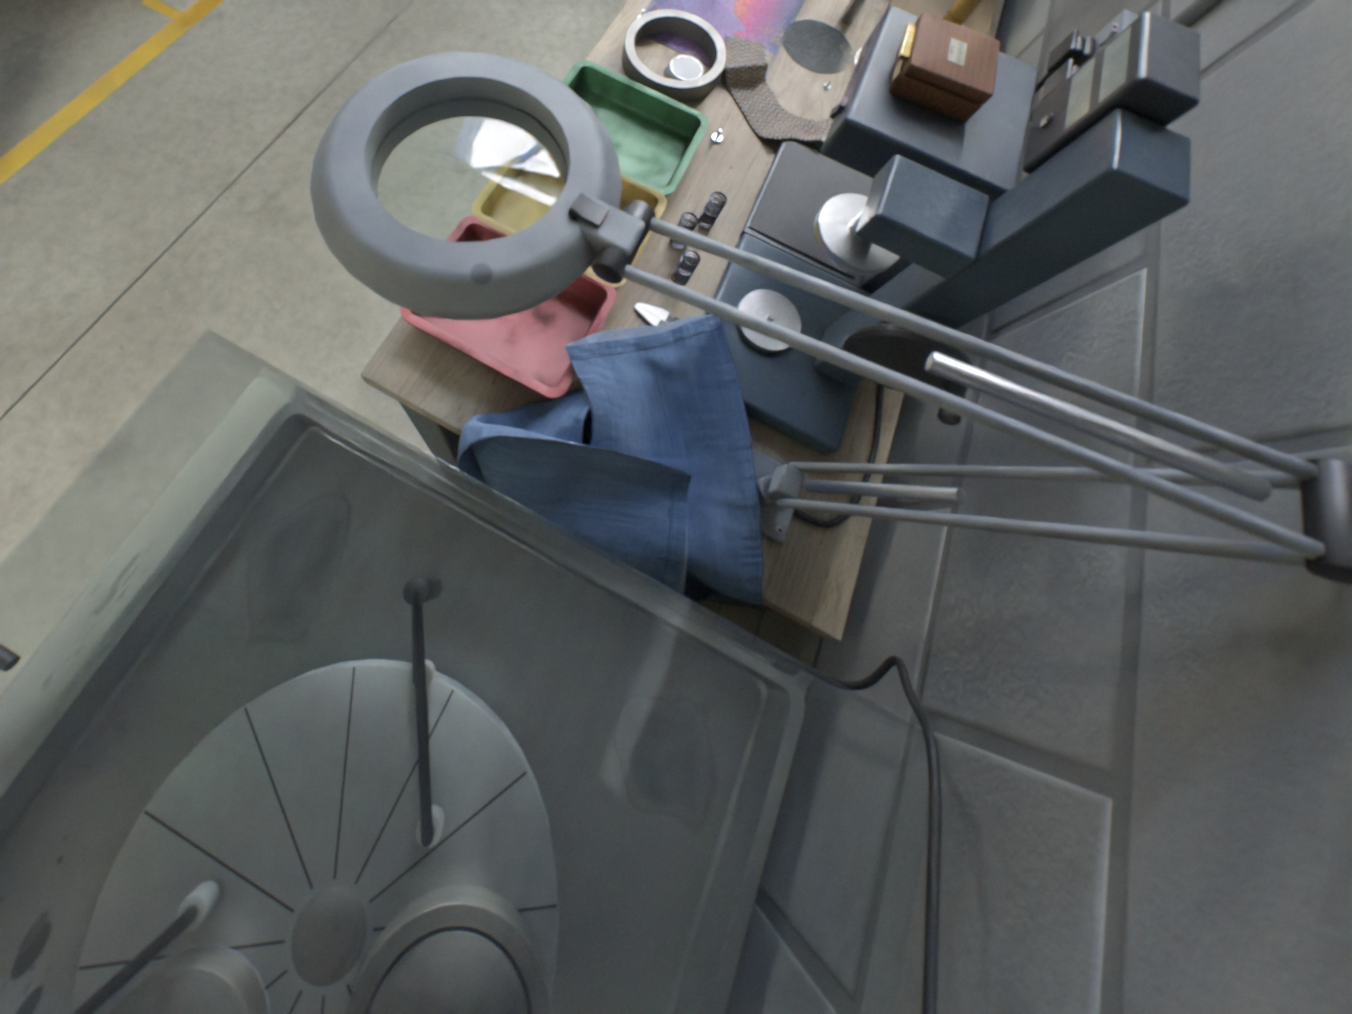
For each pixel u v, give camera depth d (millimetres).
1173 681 349
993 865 396
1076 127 420
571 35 2213
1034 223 423
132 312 1595
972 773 443
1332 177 404
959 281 501
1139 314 503
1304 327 375
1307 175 421
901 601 616
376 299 1689
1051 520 487
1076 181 396
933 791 400
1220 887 288
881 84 633
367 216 364
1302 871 266
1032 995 340
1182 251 492
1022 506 523
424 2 2198
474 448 649
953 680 503
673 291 367
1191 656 346
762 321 354
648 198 811
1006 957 362
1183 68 385
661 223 392
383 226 362
